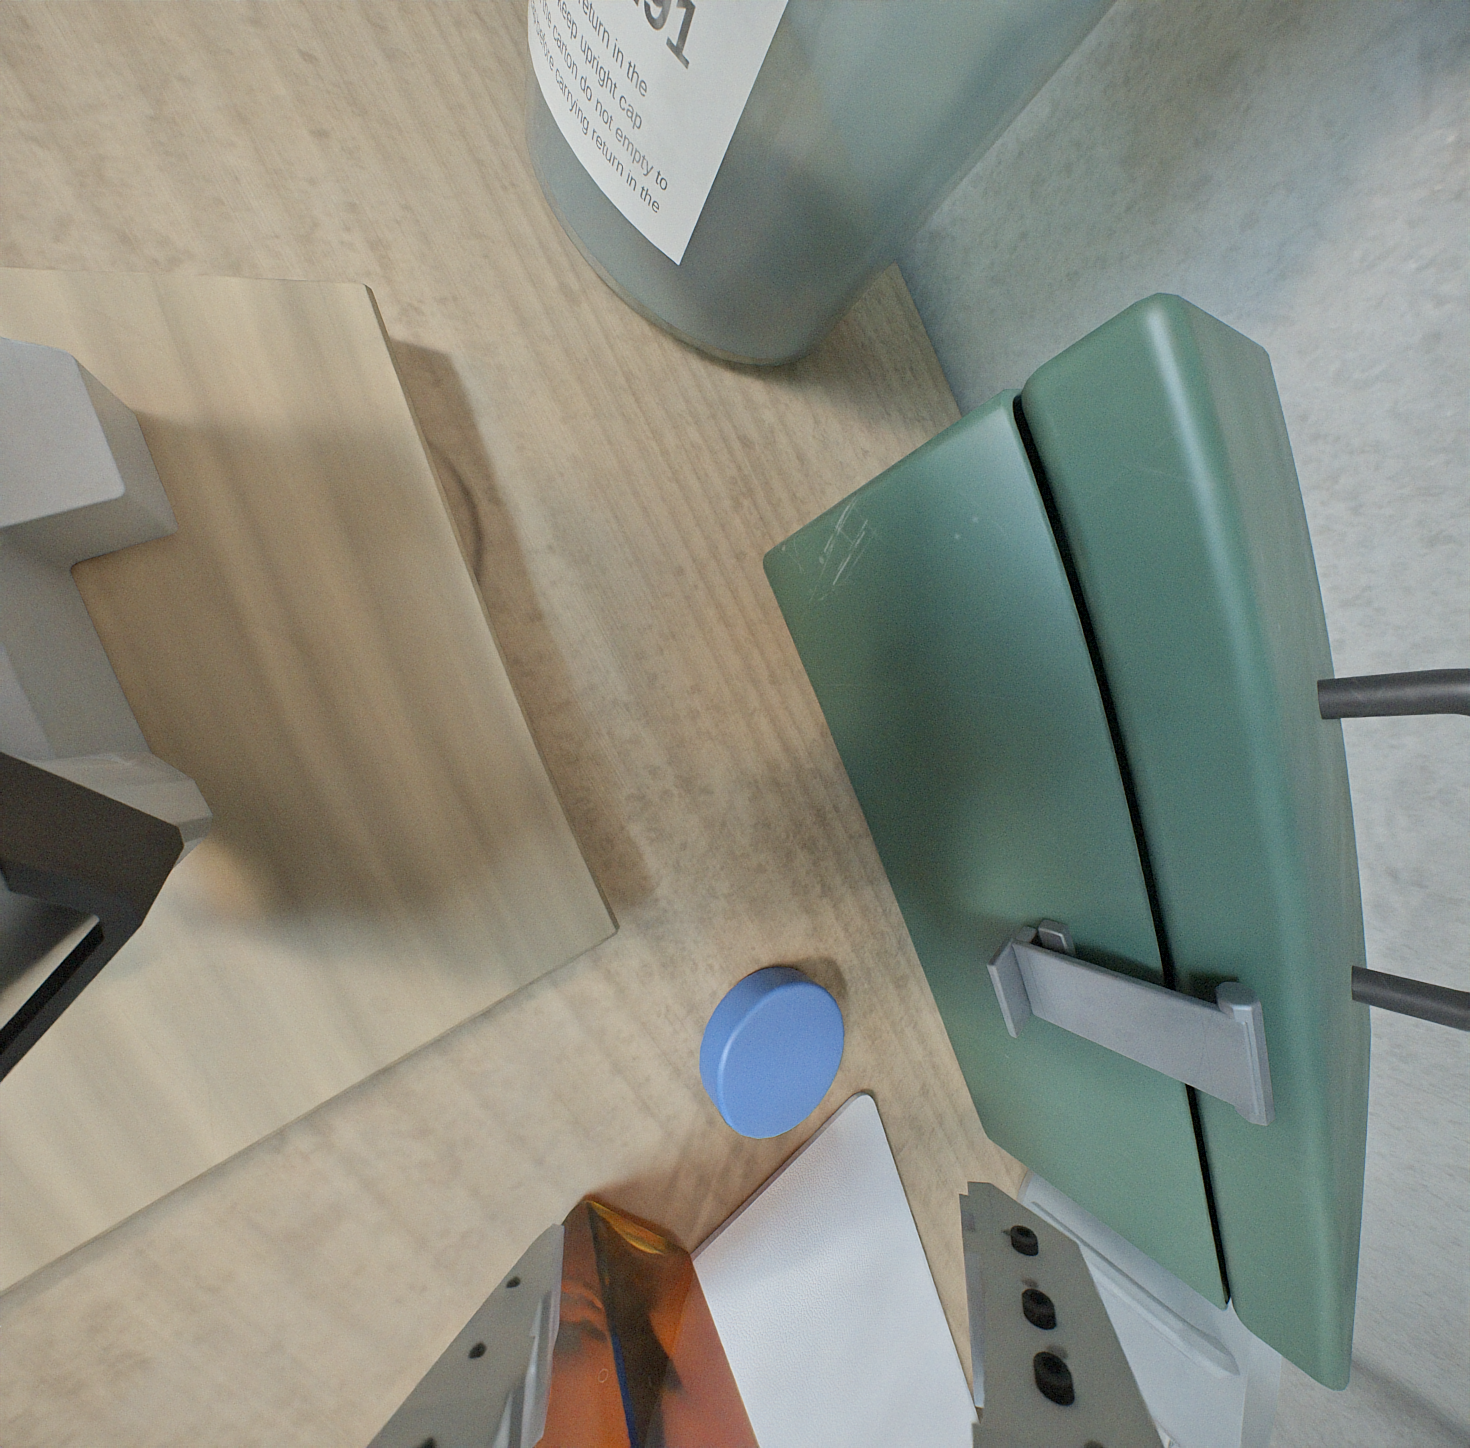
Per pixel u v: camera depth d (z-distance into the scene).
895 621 0.133
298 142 0.104
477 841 0.104
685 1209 0.138
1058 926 0.127
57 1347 0.071
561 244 0.140
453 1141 0.108
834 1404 0.159
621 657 0.143
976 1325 0.053
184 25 0.092
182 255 0.092
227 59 0.097
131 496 0.068
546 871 0.111
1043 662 0.103
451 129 0.124
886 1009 0.190
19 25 0.078
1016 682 0.110
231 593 0.083
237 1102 0.077
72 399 0.063
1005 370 0.231
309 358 0.091
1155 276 0.171
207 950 0.077
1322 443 0.158
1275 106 0.129
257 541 0.086
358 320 0.096
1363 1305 0.305
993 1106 0.201
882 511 0.120
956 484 0.101
